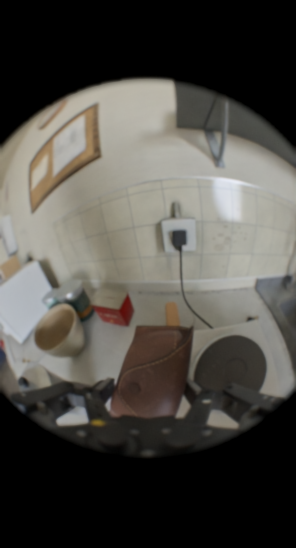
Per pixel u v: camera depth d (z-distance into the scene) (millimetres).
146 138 157
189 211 251
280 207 128
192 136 126
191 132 117
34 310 306
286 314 189
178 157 181
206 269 322
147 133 145
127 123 119
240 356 97
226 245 268
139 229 308
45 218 360
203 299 337
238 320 223
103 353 215
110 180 249
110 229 325
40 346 132
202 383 85
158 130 133
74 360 183
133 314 336
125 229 316
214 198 214
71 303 269
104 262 397
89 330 285
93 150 177
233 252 271
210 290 368
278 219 154
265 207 162
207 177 188
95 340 253
